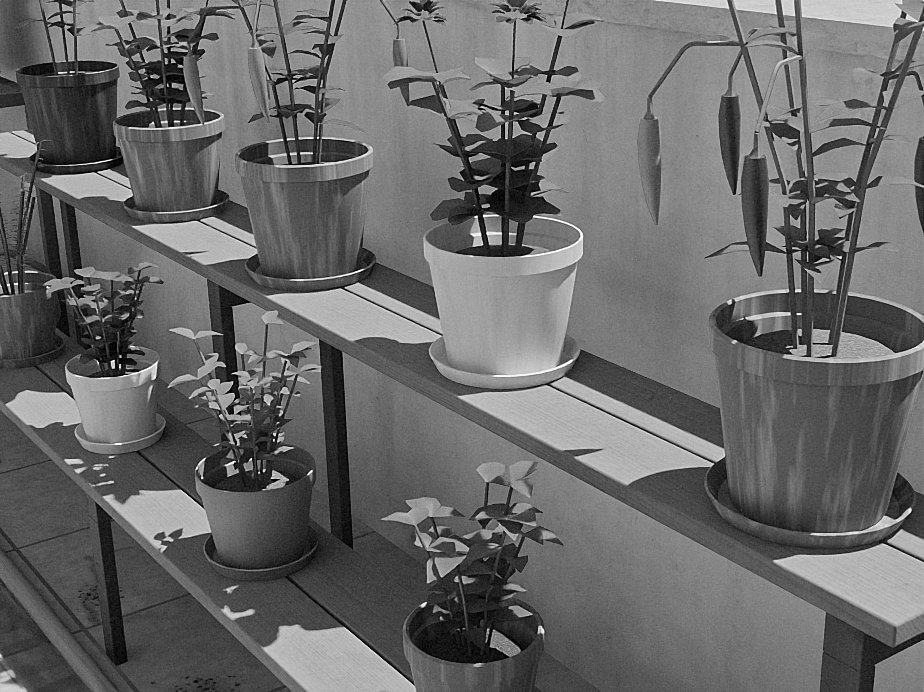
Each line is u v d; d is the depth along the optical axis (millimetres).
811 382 1120
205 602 1687
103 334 2043
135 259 3164
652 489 1296
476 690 1314
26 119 3294
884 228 1393
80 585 2309
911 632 1082
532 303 1511
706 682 1786
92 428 2079
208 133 2229
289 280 1880
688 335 1670
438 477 2240
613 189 1726
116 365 2112
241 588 1695
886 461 1176
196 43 2219
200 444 2104
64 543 2449
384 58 2100
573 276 1549
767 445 1172
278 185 1839
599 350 1820
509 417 1464
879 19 1363
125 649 2080
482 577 1328
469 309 1520
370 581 1703
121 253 3231
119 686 2029
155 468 2027
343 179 1854
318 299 1857
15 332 2410
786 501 1185
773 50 1463
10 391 2328
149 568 2358
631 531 1848
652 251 1691
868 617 1087
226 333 2032
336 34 1876
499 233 1647
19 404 2272
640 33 1625
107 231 3277
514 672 1316
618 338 1782
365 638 1583
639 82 1644
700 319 1646
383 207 2198
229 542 1705
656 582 1827
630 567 1867
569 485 1943
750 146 1520
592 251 1787
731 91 1265
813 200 1120
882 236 1398
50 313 2445
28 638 2158
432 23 1974
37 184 2593
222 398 1671
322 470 2592
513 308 1508
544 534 1304
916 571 1142
